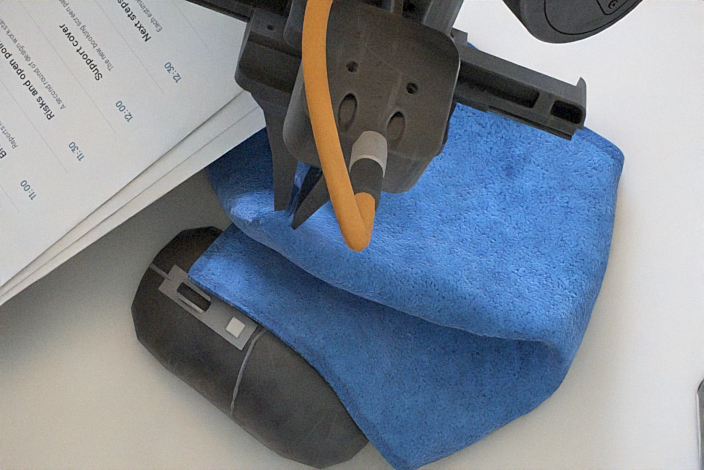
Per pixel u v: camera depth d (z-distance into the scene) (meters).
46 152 0.787
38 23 0.791
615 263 0.821
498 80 0.724
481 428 0.804
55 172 0.786
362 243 0.584
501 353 0.814
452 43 0.641
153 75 0.788
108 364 0.823
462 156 0.822
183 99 0.787
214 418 0.820
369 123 0.622
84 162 0.786
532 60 0.829
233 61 0.788
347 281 0.777
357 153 0.612
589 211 0.811
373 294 0.781
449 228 0.806
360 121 0.621
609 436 0.814
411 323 0.811
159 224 0.827
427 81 0.633
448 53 0.639
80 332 0.824
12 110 0.788
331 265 0.773
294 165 0.742
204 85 0.787
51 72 0.789
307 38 0.592
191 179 0.829
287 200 0.757
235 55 0.788
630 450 0.814
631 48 0.828
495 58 0.724
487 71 0.718
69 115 0.788
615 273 0.820
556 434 0.815
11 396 0.823
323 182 0.746
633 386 0.816
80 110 0.788
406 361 0.801
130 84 0.788
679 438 0.813
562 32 0.625
